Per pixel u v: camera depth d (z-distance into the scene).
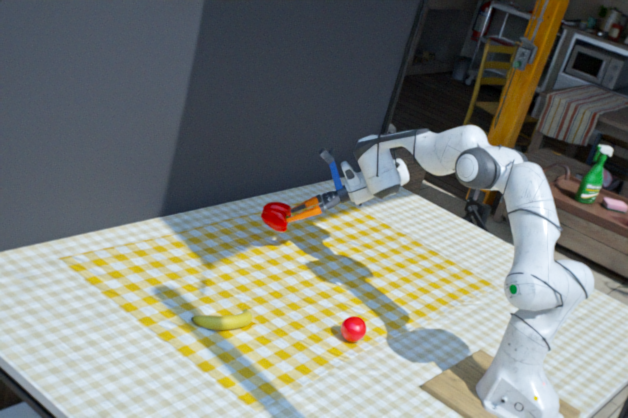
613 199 4.032
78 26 2.105
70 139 2.238
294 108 2.924
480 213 4.042
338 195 2.546
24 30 1.998
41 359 1.881
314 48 2.863
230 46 2.545
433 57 8.950
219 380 1.969
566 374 2.418
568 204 3.741
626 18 7.817
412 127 6.863
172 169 2.586
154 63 2.344
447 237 3.093
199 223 2.673
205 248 2.531
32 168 2.187
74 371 1.871
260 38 2.632
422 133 2.317
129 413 1.793
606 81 7.657
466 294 2.708
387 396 2.088
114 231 2.485
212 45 2.485
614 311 2.889
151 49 2.314
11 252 2.243
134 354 1.979
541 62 5.246
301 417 1.926
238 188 2.879
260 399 1.945
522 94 5.281
